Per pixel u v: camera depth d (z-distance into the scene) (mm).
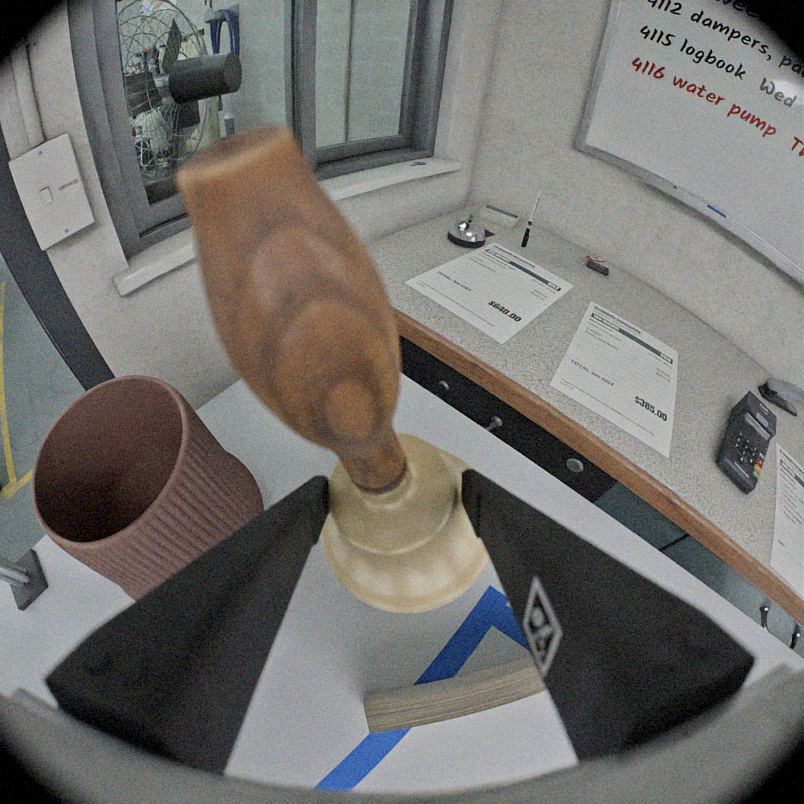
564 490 422
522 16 502
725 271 585
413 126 725
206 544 250
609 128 576
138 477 337
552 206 806
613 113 546
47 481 205
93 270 345
